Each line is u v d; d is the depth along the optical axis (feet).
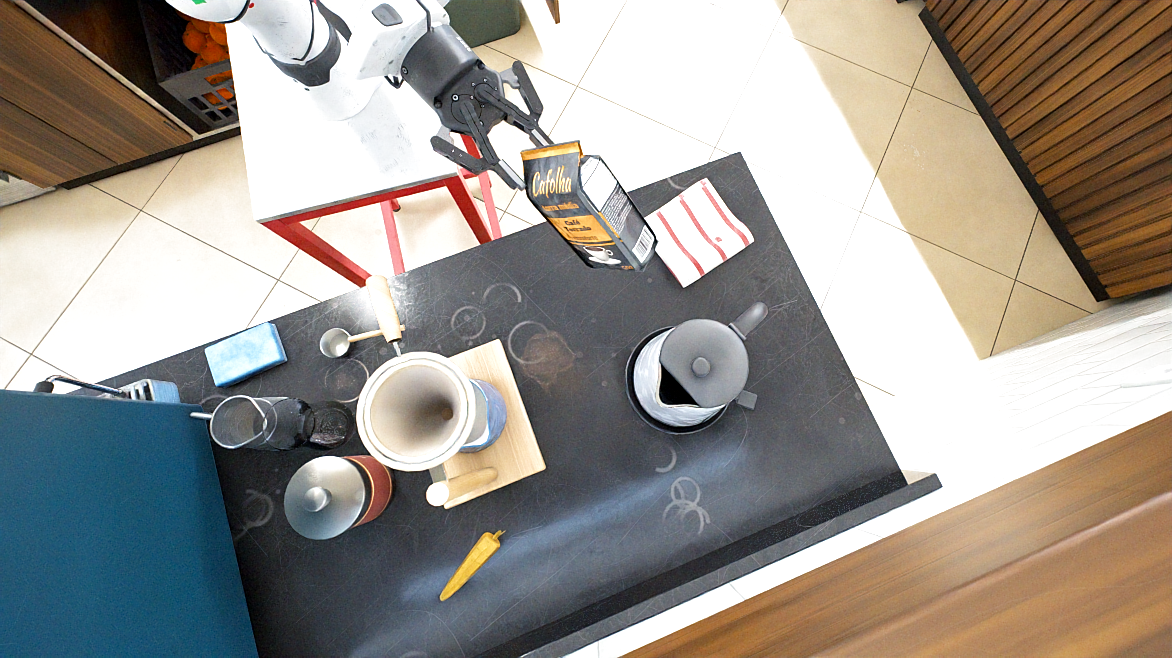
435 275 3.020
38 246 6.182
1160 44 4.677
